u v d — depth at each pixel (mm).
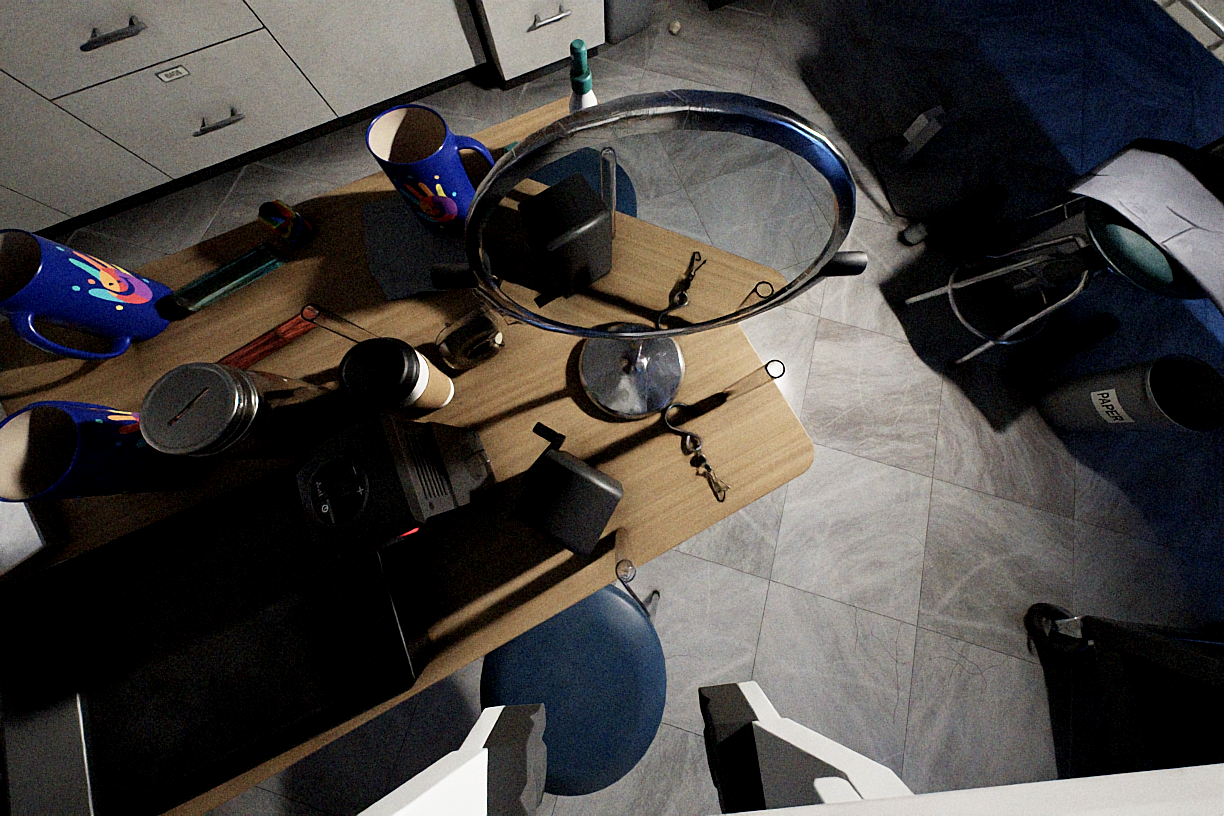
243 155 1301
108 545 322
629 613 613
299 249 433
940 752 961
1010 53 1488
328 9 1035
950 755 960
